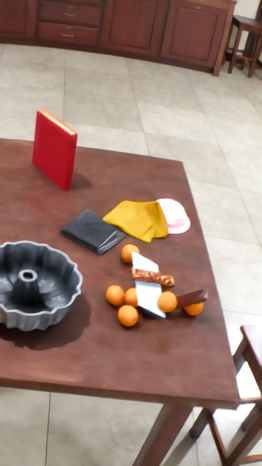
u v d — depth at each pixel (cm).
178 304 134.2
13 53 462.3
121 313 130.2
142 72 451.9
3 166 177.8
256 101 438.4
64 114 377.1
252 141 377.6
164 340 130.5
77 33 458.7
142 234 156.3
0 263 138.2
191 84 444.8
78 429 206.5
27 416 209.4
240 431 207.7
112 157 186.1
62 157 162.8
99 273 144.9
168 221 157.7
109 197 168.9
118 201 167.8
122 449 201.4
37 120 166.0
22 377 121.5
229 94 440.3
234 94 442.2
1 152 184.0
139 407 214.0
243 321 248.0
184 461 198.5
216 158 351.3
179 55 460.0
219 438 184.3
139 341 129.9
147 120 381.2
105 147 347.2
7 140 190.0
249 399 189.7
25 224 157.3
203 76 464.7
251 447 162.9
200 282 145.0
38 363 124.3
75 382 121.2
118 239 154.2
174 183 177.6
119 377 122.6
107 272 145.3
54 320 126.9
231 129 387.4
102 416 210.6
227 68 493.6
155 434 148.2
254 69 506.7
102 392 121.4
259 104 434.3
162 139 362.2
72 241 153.2
